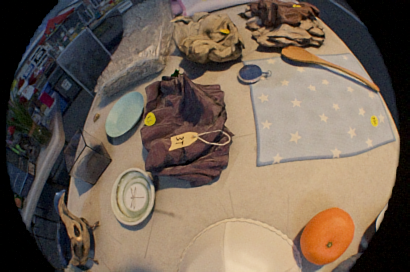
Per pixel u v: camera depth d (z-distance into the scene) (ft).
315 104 0.792
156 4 1.778
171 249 0.721
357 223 0.462
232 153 0.849
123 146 1.141
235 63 1.129
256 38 1.161
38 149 1.889
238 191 0.755
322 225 0.440
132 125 1.092
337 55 0.861
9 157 1.264
